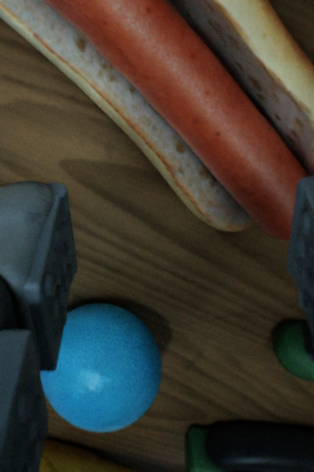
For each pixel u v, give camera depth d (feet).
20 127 0.654
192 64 0.450
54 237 0.275
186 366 0.958
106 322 0.778
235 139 0.477
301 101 0.464
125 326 0.780
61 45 0.466
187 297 0.831
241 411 1.040
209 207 0.542
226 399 1.017
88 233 0.762
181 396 1.028
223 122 0.470
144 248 0.770
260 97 0.508
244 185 0.498
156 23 0.432
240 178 0.494
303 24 0.533
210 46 0.521
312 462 0.994
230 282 0.798
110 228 0.751
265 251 0.747
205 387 0.997
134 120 0.506
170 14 0.442
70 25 0.473
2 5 0.436
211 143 0.478
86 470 1.150
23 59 0.593
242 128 0.476
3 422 0.196
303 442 1.014
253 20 0.437
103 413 0.747
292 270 0.305
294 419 1.038
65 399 0.757
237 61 0.490
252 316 0.844
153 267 0.794
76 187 0.708
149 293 0.835
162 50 0.438
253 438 1.018
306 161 0.517
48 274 0.257
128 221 0.738
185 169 0.531
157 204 0.712
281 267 0.765
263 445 1.009
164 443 1.165
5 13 0.440
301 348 0.795
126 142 0.651
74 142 0.660
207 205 0.541
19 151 0.678
